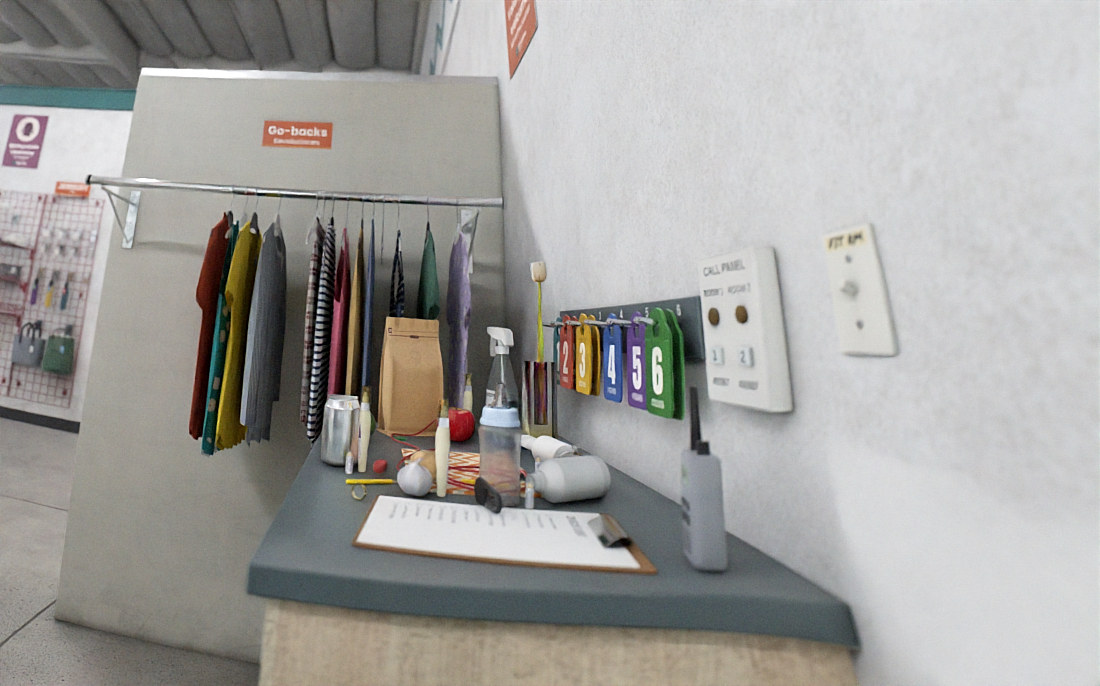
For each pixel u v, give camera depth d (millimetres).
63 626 1754
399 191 2274
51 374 4958
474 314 2053
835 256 500
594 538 605
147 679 1523
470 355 1999
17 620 1741
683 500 559
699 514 526
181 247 2303
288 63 8565
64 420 4780
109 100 5952
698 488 537
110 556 1870
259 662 1675
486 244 2146
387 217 2241
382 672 481
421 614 488
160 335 2175
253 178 2378
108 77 10346
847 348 469
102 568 1855
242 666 1649
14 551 2285
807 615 435
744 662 438
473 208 2207
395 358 1347
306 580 514
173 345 2154
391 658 485
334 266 2035
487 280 2094
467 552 570
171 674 1564
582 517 684
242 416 1547
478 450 1138
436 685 469
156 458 1995
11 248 5487
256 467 1943
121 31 8315
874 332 440
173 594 1796
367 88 2465
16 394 4920
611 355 979
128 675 1531
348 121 2419
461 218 2194
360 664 486
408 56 7921
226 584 1793
